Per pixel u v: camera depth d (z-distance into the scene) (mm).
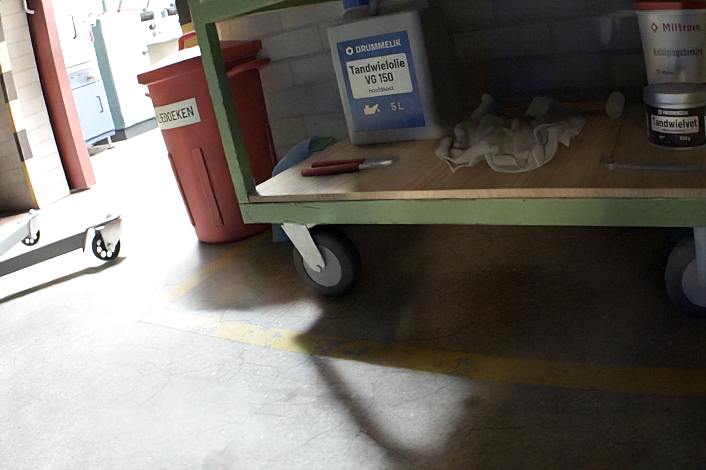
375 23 957
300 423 668
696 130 665
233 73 1188
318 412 683
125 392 800
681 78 757
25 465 644
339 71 1033
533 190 666
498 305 832
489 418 606
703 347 607
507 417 600
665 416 524
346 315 904
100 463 640
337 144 1133
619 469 479
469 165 767
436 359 738
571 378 632
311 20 1325
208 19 800
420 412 644
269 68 1445
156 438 680
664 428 509
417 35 932
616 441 516
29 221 1728
